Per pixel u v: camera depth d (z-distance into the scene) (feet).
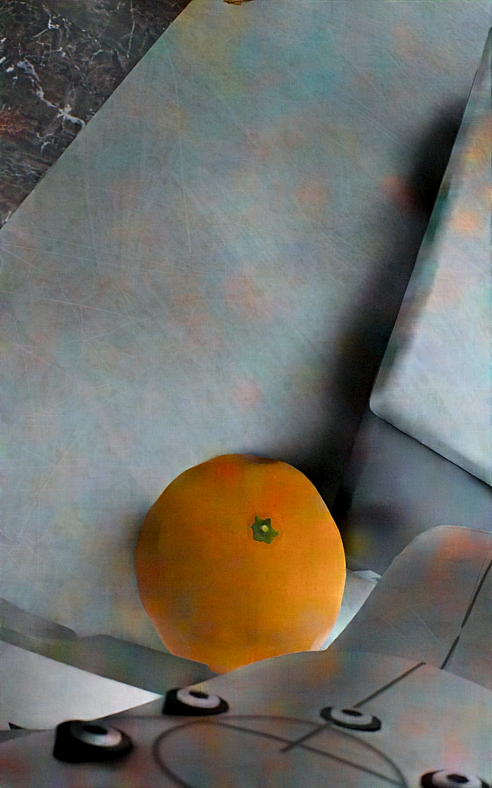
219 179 0.971
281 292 0.939
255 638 0.590
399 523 0.760
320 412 0.889
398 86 1.231
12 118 0.864
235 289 0.909
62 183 0.861
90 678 0.291
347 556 0.735
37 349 0.765
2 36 0.907
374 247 1.047
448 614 0.282
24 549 0.679
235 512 0.638
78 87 0.926
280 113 1.075
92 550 0.706
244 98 1.054
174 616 0.600
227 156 0.994
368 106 1.172
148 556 0.634
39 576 0.675
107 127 0.924
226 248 0.929
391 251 1.059
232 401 0.842
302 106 1.102
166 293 0.862
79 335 0.792
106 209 0.873
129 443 0.767
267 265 0.947
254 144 1.025
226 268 0.916
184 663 0.342
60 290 0.804
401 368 0.783
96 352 0.792
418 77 1.268
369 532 0.740
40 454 0.722
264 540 0.630
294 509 0.655
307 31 1.184
